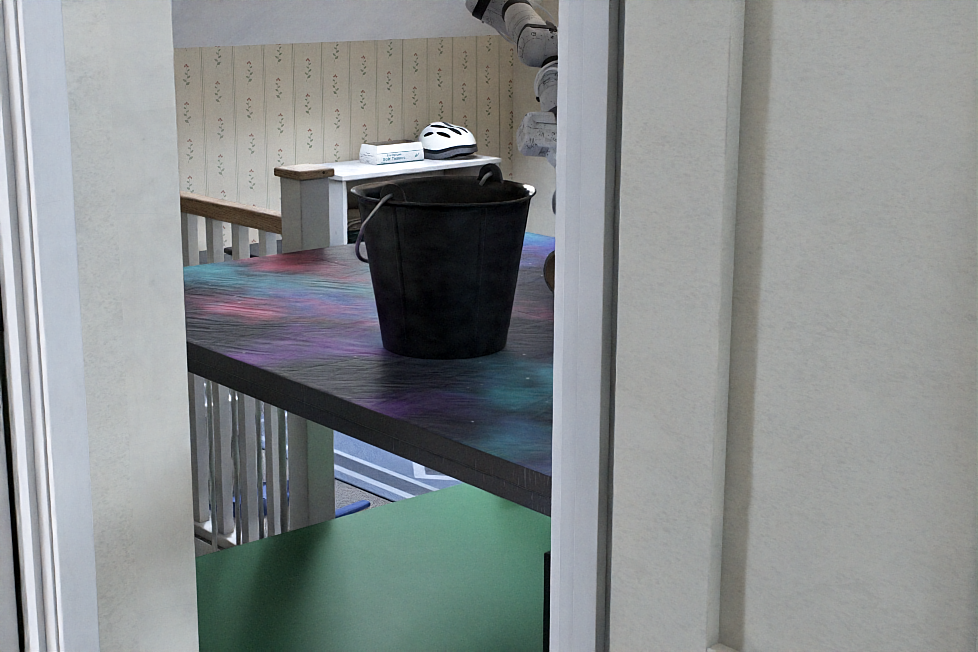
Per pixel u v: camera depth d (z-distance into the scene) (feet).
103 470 7.195
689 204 3.728
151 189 7.106
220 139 18.439
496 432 7.002
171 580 7.562
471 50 20.879
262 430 16.532
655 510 3.975
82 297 6.964
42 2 6.545
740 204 3.665
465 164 19.667
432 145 19.849
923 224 3.288
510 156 21.716
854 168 3.401
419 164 19.424
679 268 3.784
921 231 3.294
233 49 18.345
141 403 7.270
